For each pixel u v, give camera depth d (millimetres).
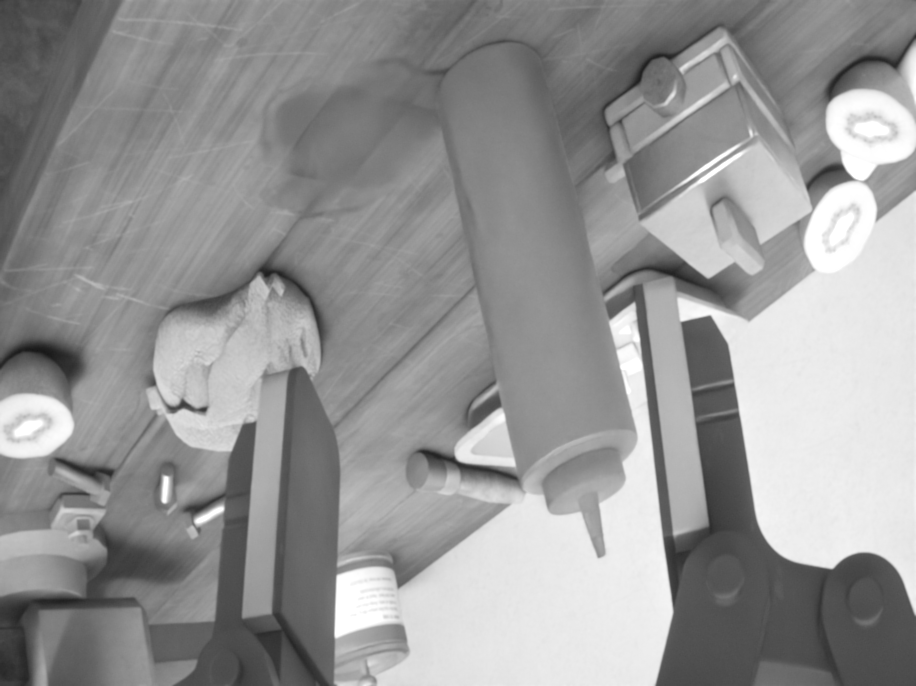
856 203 695
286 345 596
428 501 1001
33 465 676
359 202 567
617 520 999
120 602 806
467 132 487
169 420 635
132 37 407
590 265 476
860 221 703
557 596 1049
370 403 781
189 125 466
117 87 427
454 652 1154
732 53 530
